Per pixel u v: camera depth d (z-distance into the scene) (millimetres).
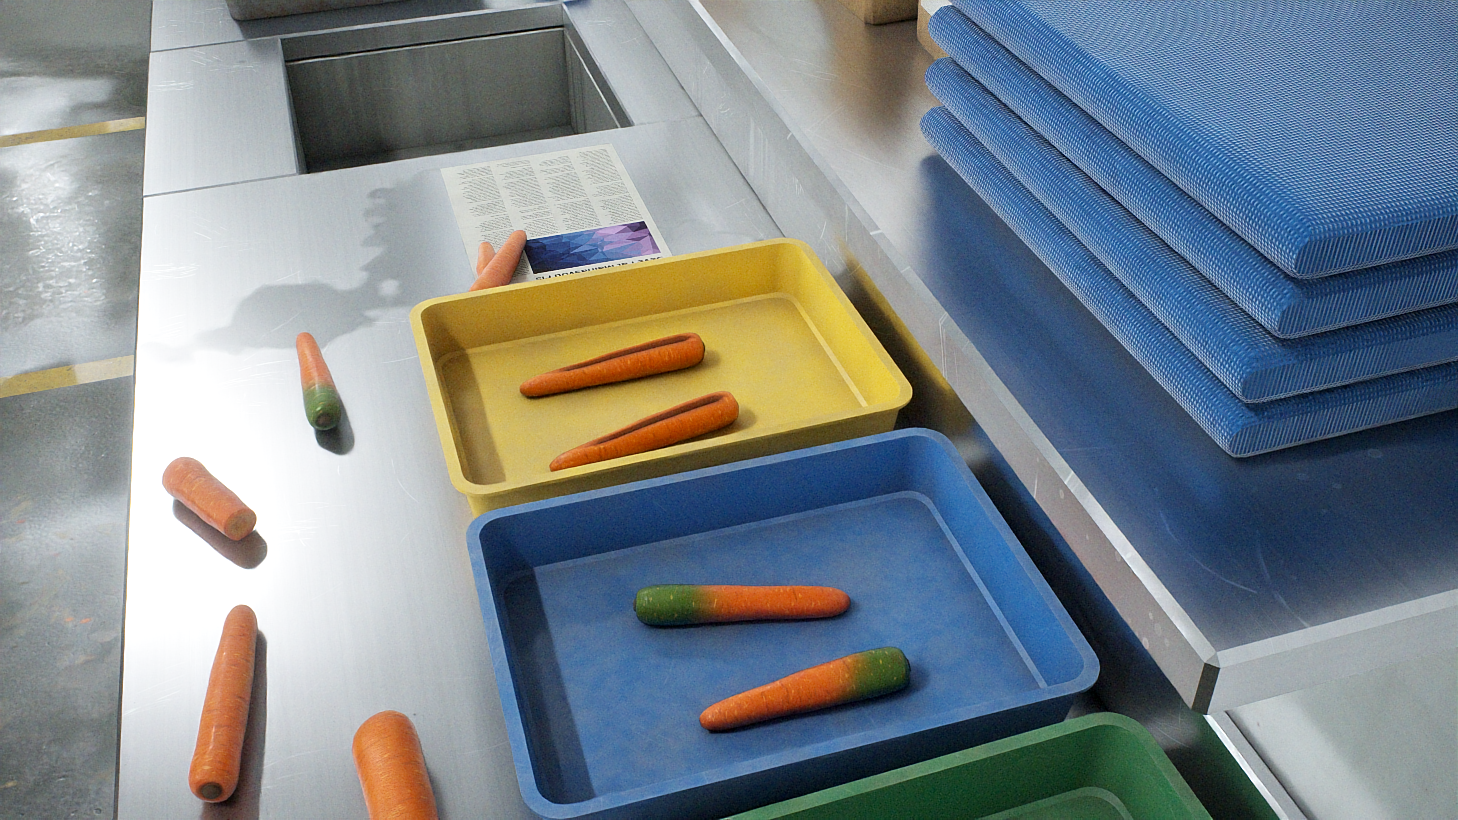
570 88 2164
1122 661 966
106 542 2454
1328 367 416
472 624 1078
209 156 1707
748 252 1407
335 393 1276
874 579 1108
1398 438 444
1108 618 974
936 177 585
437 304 1331
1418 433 446
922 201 569
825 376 1325
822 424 1178
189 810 943
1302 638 378
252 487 1210
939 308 507
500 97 2160
